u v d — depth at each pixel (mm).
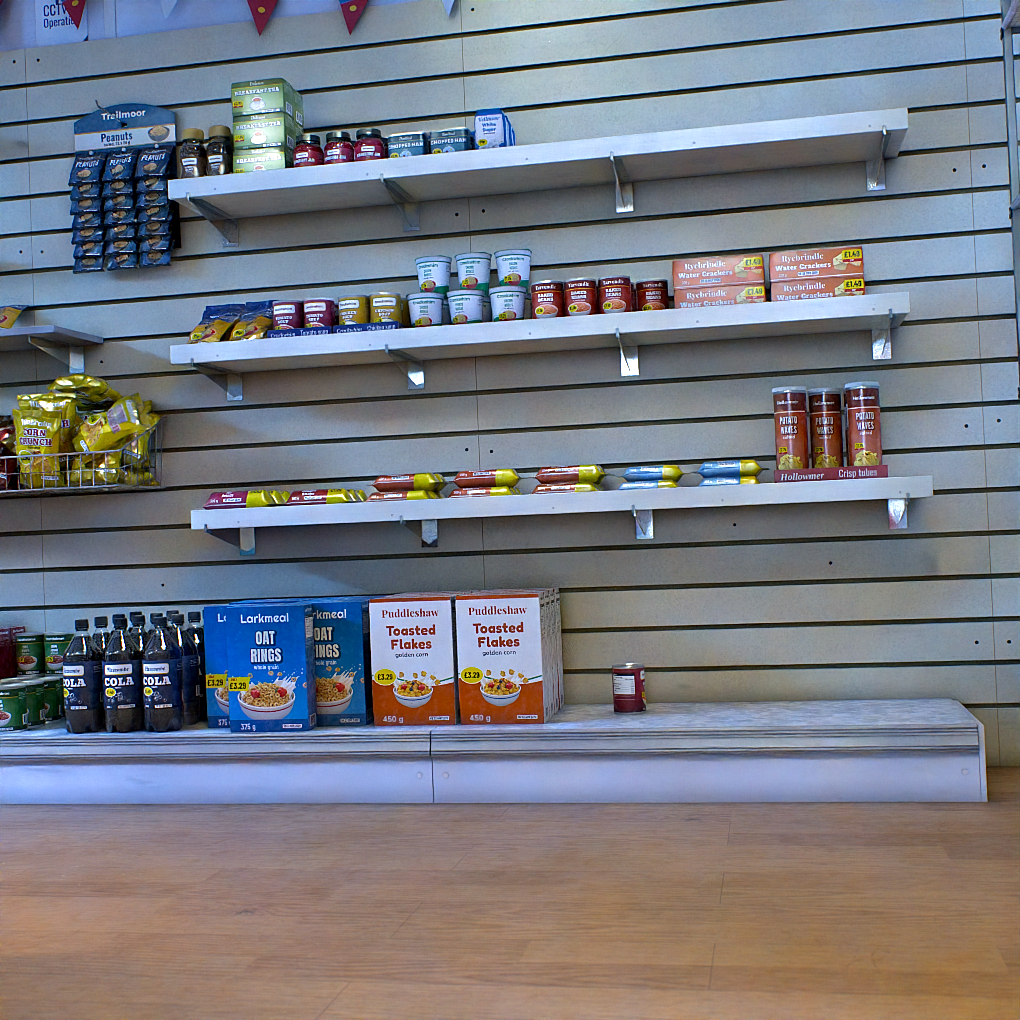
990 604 3055
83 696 3078
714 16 3189
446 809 2831
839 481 2876
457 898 2137
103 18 3515
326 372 3366
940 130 3087
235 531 3326
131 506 3464
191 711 3143
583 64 3249
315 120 3379
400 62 3338
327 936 1962
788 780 2756
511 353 3259
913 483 2847
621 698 3020
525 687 2934
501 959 1823
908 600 3089
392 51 3342
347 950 1891
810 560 3133
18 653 3394
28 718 3218
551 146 3005
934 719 2760
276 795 2969
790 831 2500
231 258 3418
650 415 3208
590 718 2985
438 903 2112
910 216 3098
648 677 3203
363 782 2931
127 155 3446
